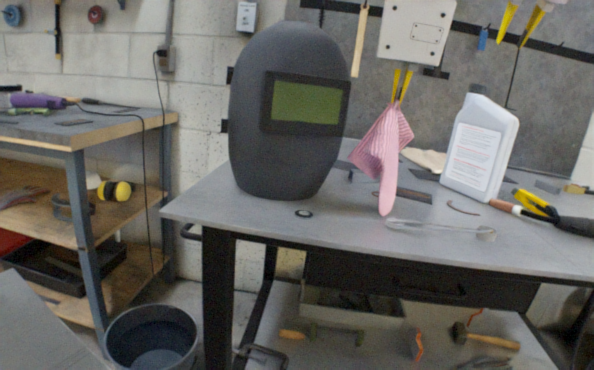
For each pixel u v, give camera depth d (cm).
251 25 110.1
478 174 66.8
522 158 117.0
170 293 144.7
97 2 117.9
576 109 107.9
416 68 39.6
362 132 122.1
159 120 114.4
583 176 116.9
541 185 87.9
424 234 47.7
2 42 128.3
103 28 121.3
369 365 94.0
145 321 100.7
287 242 49.7
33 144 73.0
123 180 143.4
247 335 101.1
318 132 44.6
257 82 44.1
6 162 139.7
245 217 45.8
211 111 127.9
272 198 53.3
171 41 120.4
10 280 42.2
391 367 93.7
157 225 148.9
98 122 89.2
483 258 41.9
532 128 112.8
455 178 72.4
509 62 106.5
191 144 133.6
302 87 41.8
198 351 115.0
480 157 66.1
